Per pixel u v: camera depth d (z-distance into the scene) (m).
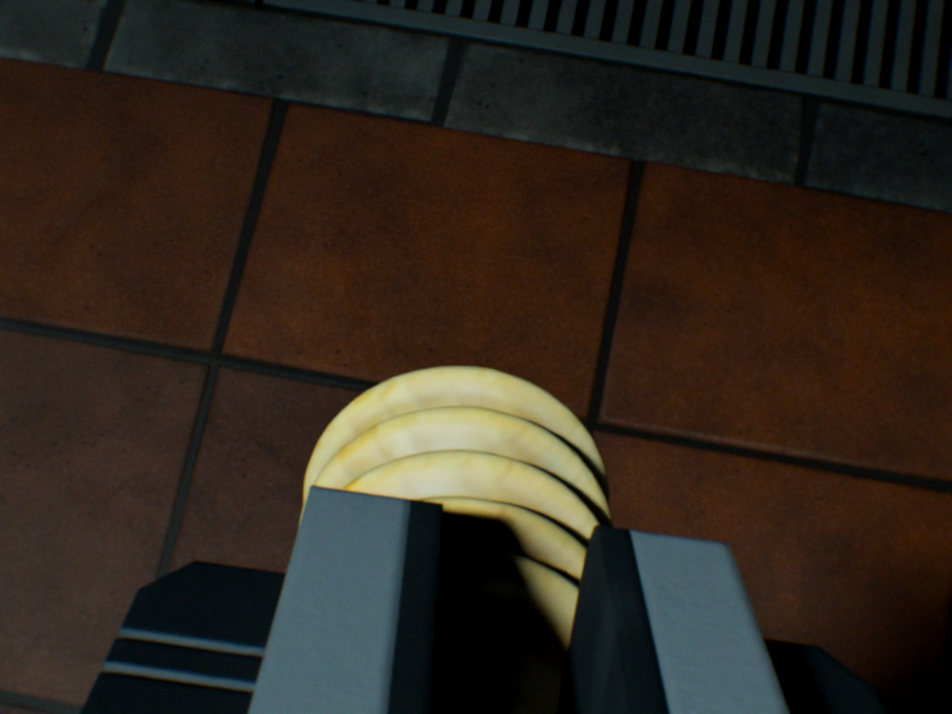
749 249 1.166
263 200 1.176
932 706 1.066
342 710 0.077
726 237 1.169
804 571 1.094
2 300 1.151
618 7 1.226
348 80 1.207
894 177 1.186
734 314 1.151
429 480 0.124
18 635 1.078
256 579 0.100
